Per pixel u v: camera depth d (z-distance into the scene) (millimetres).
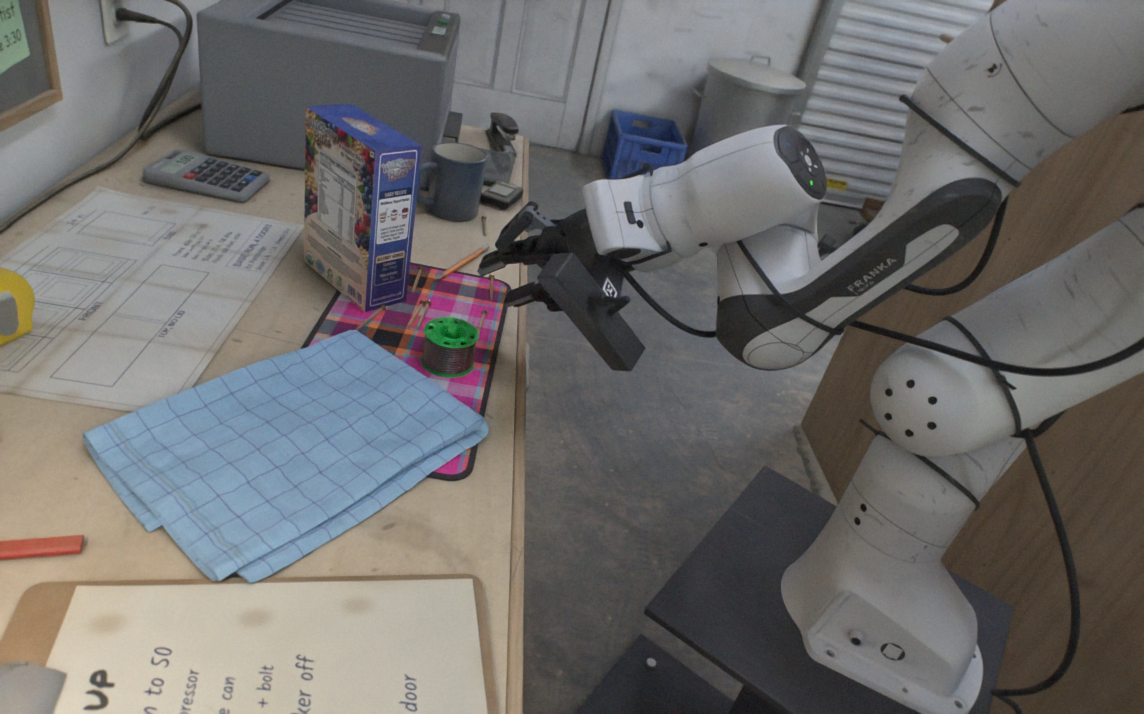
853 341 1988
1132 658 1088
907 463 736
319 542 603
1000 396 602
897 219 573
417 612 566
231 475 632
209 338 801
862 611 785
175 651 505
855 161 3906
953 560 1487
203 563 565
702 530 1779
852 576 786
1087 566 1184
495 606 590
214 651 510
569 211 3242
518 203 1271
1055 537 1253
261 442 669
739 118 3372
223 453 653
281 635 529
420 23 1413
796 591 852
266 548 579
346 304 904
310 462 666
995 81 521
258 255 962
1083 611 1180
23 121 933
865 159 3902
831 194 3996
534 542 1647
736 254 698
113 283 849
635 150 3489
